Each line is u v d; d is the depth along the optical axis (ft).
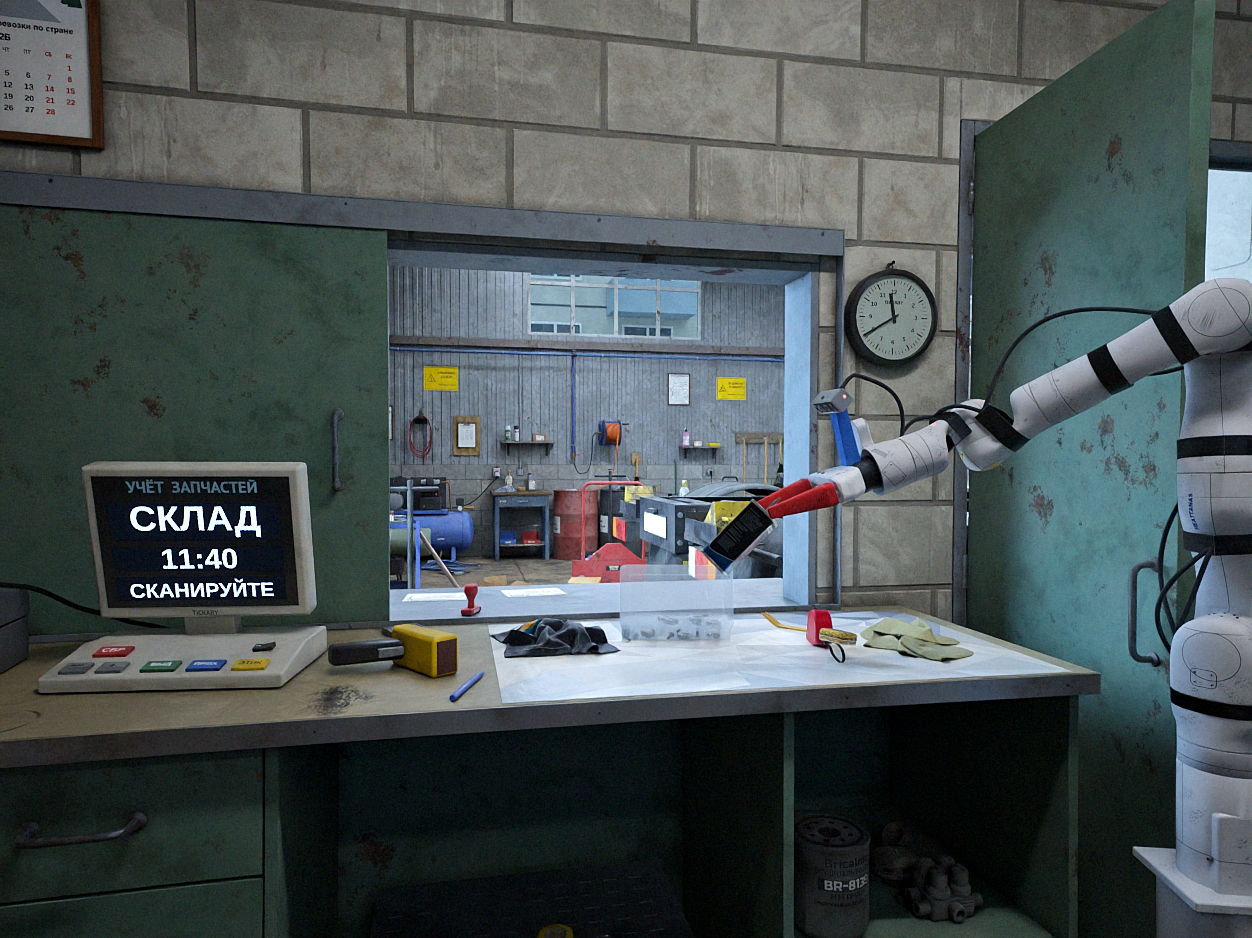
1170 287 4.432
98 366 5.014
